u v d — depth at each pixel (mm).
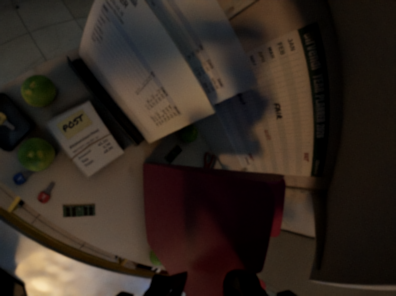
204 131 466
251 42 182
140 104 225
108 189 242
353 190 115
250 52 197
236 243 88
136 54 154
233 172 132
